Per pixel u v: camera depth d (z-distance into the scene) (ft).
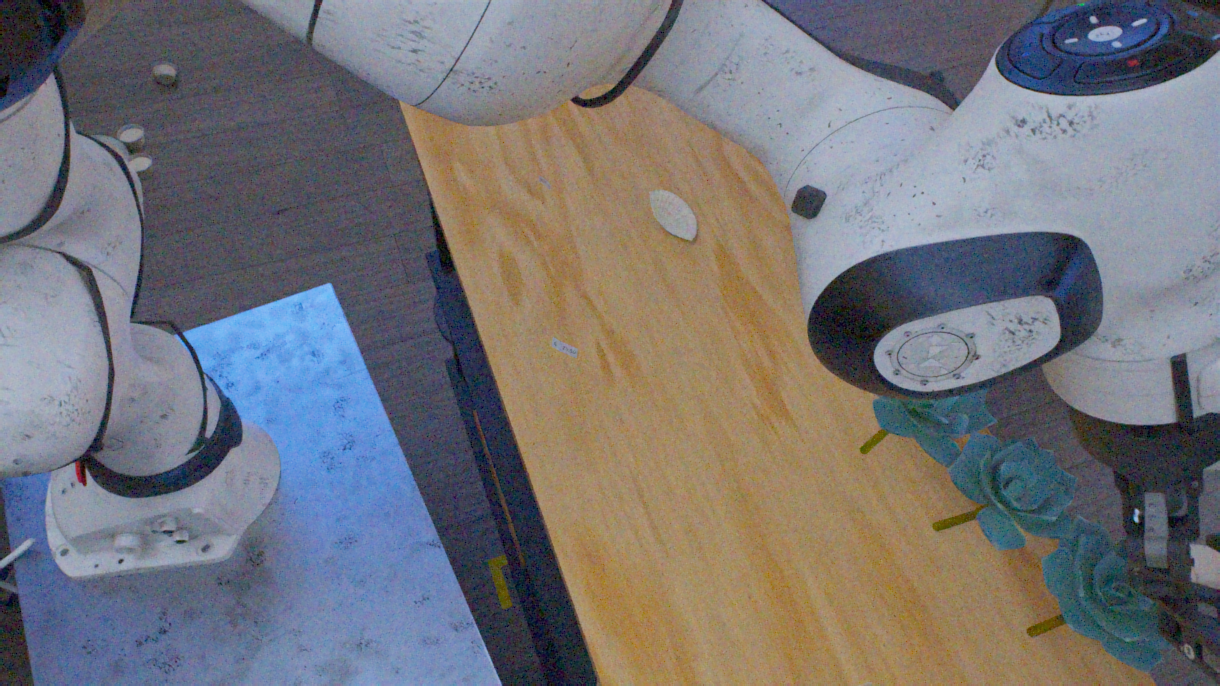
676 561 2.717
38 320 1.559
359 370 2.947
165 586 2.511
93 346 1.639
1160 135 0.859
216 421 2.303
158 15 8.658
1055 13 0.972
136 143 7.618
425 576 2.589
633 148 3.676
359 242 7.340
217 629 2.459
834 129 1.251
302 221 7.410
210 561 2.548
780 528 2.806
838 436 3.007
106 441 1.970
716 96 1.236
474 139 3.627
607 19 0.879
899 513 2.869
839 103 1.253
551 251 3.341
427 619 2.522
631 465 2.882
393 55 0.823
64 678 2.359
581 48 0.879
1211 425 1.189
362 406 2.875
